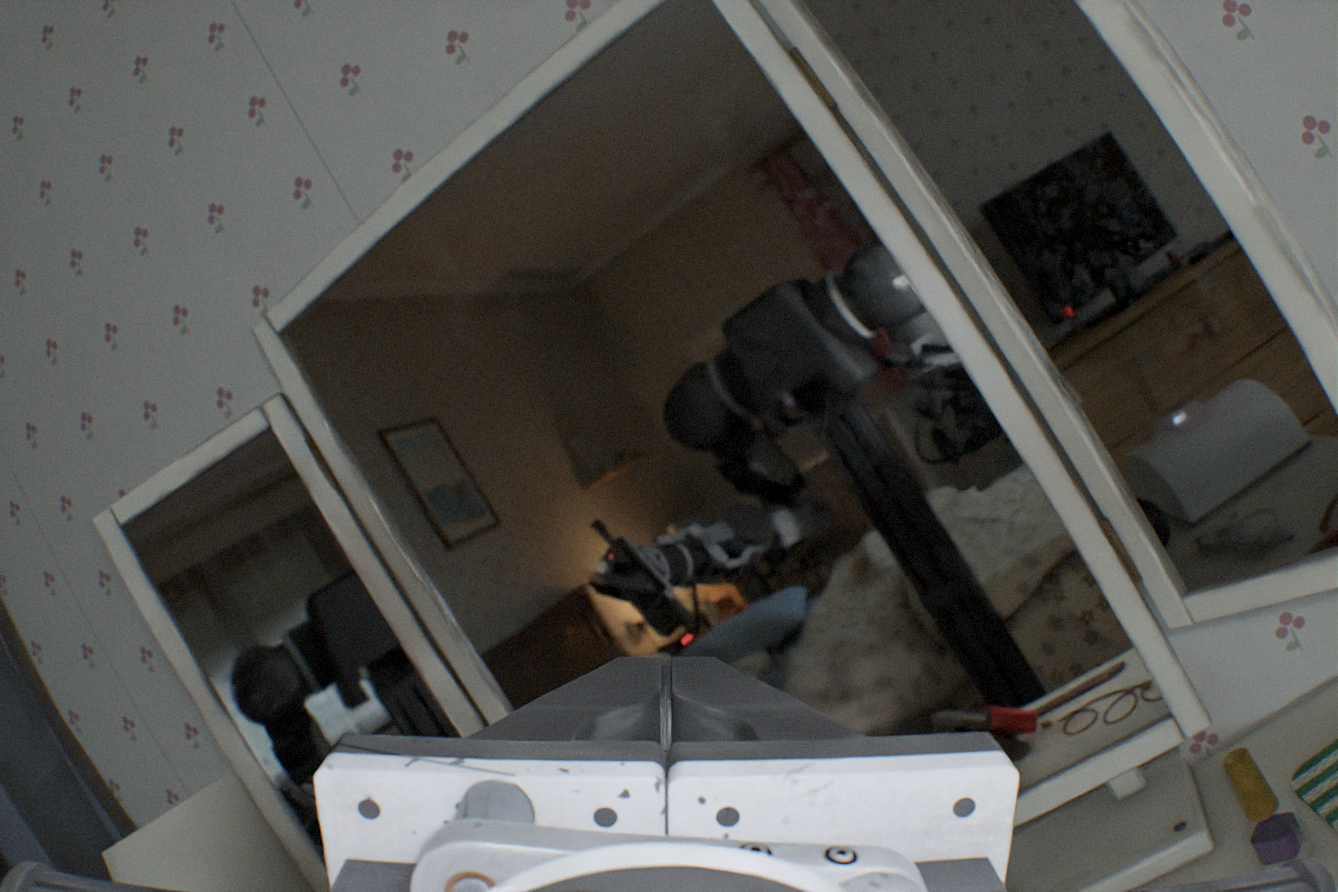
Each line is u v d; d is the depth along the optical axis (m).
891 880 0.096
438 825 0.116
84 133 0.839
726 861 0.090
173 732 0.913
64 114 0.845
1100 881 0.528
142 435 0.863
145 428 0.860
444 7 0.705
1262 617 0.593
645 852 0.090
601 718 0.159
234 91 0.775
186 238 0.813
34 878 0.111
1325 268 0.550
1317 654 0.584
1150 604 0.616
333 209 0.760
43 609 0.955
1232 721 0.608
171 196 0.812
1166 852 0.512
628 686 0.173
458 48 0.707
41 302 0.887
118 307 0.851
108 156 0.832
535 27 0.686
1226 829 0.515
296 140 0.762
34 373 0.905
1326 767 0.493
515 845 0.098
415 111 0.725
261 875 0.667
